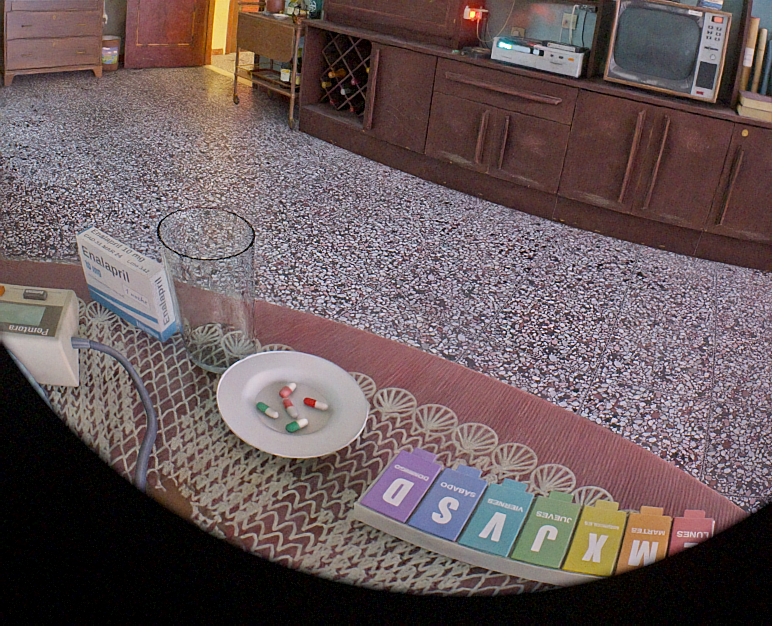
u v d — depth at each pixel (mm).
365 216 2114
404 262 1786
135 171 1944
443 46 2755
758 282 1751
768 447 784
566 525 174
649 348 1345
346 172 2571
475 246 2001
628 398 1099
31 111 2137
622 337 1414
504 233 2156
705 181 1970
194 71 3995
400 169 2731
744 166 1887
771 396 1004
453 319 1464
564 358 1299
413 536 170
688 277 1831
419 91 2610
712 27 1972
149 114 2716
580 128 2233
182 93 3306
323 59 3170
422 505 188
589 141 2215
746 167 1883
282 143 2799
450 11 2685
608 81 2375
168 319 309
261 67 3822
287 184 2270
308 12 3320
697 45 2022
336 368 323
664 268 1914
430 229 2098
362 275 1641
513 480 216
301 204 2098
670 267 1923
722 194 1933
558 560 146
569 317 1533
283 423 255
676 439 901
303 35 3044
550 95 2293
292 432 249
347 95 3076
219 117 2994
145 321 298
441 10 2709
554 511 187
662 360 1274
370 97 2747
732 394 1055
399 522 174
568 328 1465
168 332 307
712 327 1444
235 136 2736
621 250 2077
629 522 171
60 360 194
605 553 147
